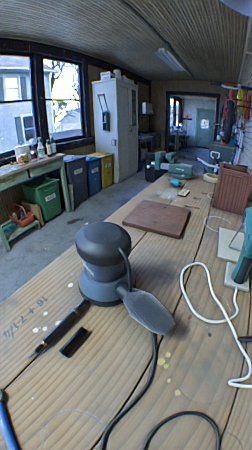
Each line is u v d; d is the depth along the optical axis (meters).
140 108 4.640
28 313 0.300
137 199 0.724
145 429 0.138
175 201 0.702
